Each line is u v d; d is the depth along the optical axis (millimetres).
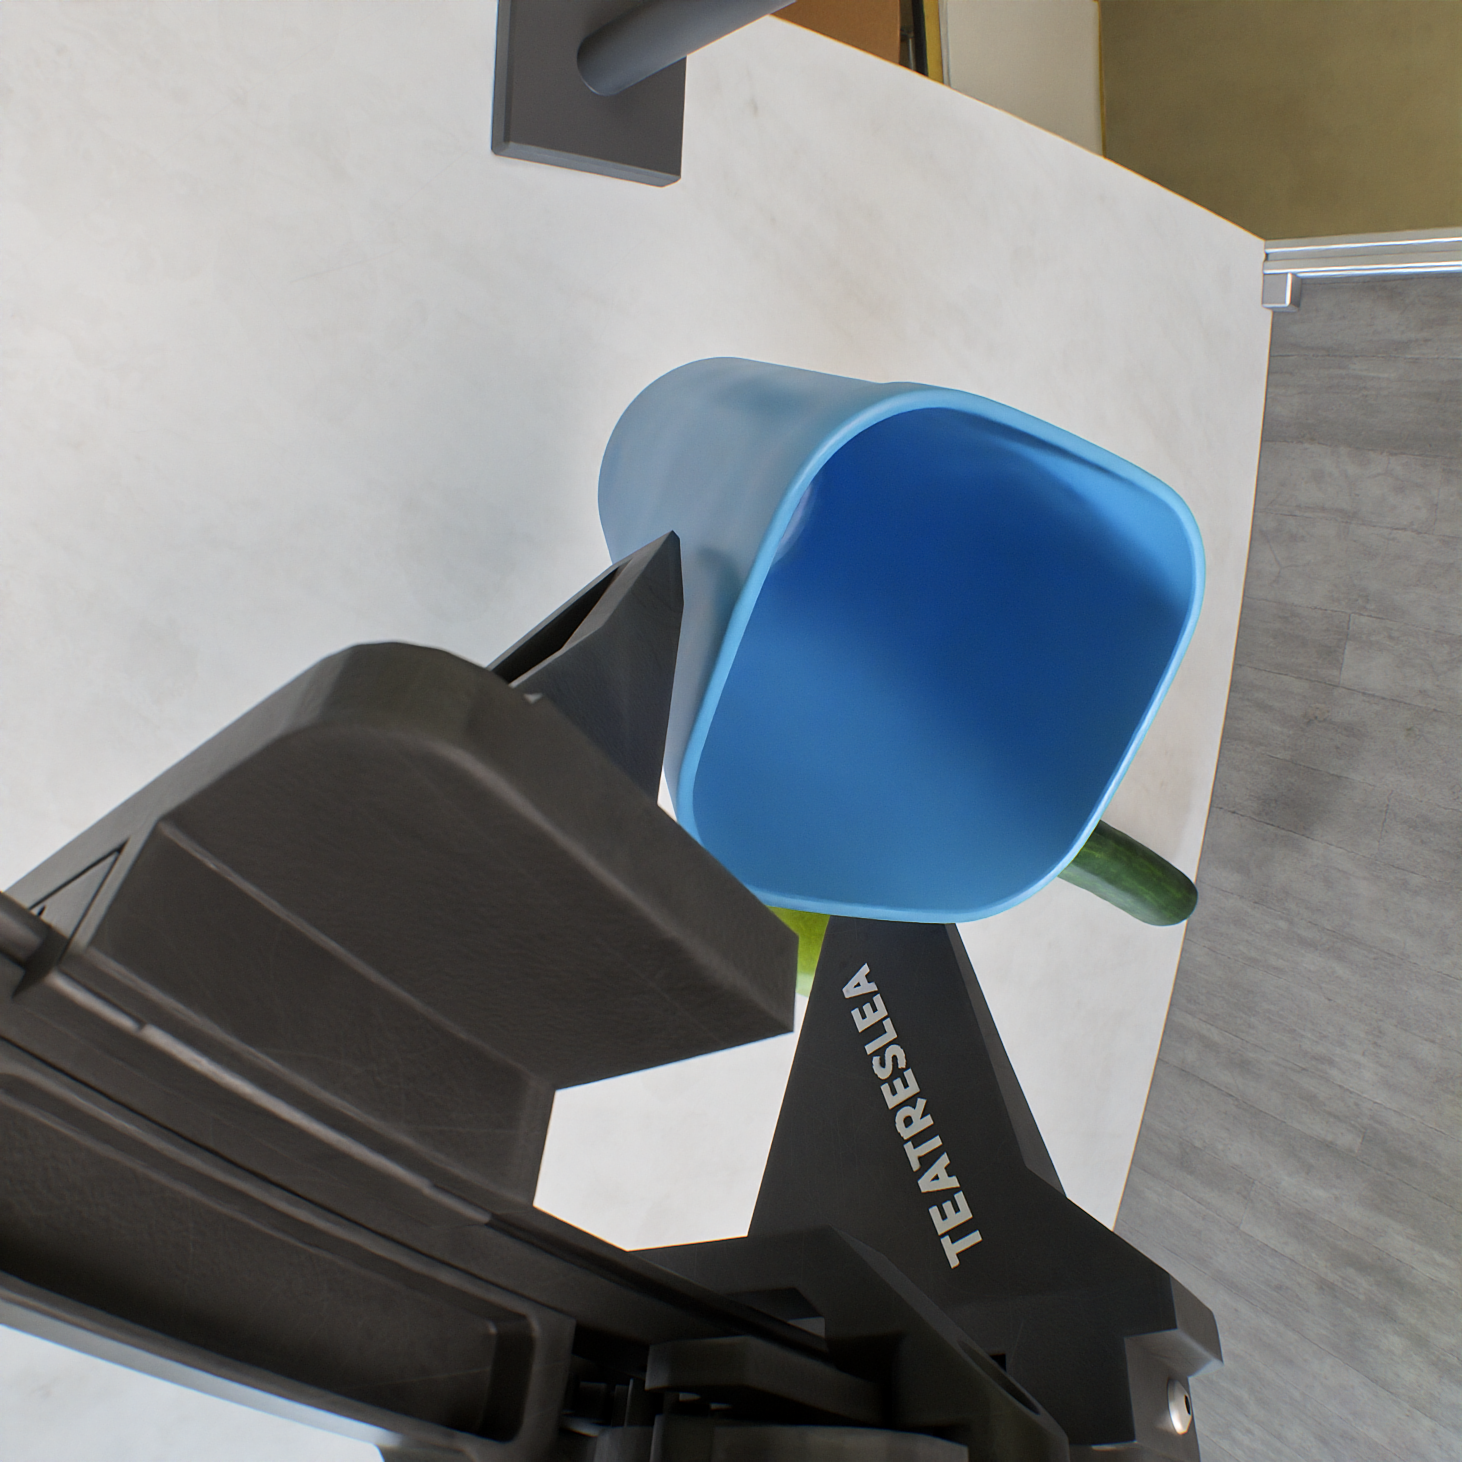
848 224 345
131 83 207
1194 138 1188
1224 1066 622
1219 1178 628
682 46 231
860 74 333
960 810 148
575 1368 84
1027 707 147
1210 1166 634
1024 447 124
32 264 204
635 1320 67
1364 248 483
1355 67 1004
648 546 120
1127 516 125
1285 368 545
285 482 254
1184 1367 105
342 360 255
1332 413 526
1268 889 590
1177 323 485
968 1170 116
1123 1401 90
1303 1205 576
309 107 233
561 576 310
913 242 365
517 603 303
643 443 158
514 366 285
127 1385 273
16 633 221
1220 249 498
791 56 314
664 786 352
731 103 306
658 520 138
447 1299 58
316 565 264
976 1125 119
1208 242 489
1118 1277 99
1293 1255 582
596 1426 78
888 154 349
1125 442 476
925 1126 123
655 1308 69
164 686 246
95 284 214
